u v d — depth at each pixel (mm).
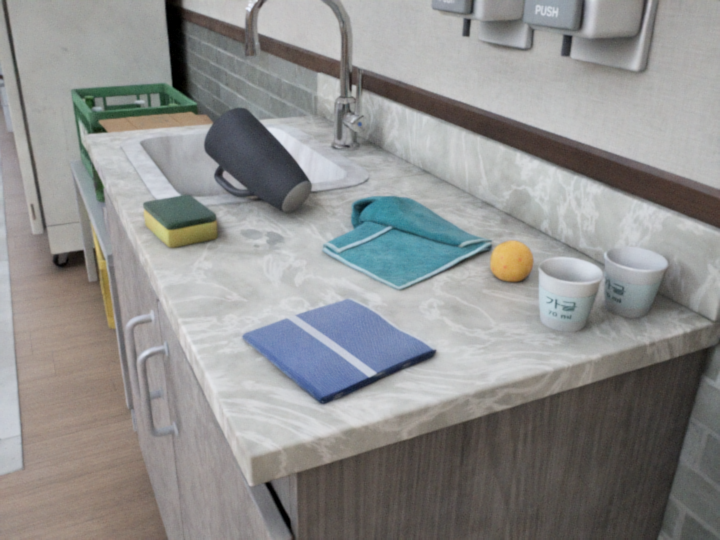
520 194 936
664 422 744
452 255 817
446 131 1073
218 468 730
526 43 887
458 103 1055
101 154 1207
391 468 585
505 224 935
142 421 1450
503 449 641
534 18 736
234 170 949
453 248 837
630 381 688
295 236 882
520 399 609
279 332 645
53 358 2122
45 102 2432
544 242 880
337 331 647
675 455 781
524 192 928
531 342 654
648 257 716
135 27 2467
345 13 1175
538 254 845
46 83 2411
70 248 2664
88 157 2252
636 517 795
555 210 878
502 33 920
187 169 1351
